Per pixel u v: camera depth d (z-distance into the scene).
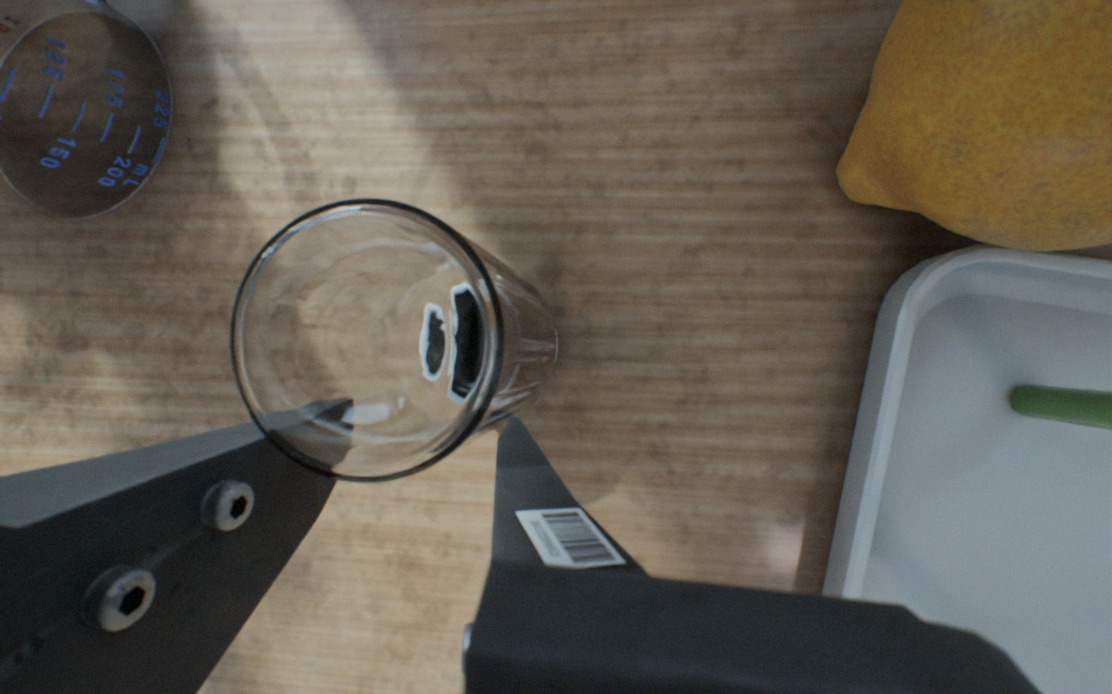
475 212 0.161
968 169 0.104
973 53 0.096
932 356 0.143
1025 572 0.140
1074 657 0.139
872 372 0.140
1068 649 0.139
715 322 0.153
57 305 0.176
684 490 0.154
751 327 0.152
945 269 0.130
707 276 0.153
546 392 0.158
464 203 0.161
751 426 0.152
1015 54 0.091
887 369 0.132
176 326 0.172
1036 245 0.111
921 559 0.143
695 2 0.154
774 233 0.151
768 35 0.152
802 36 0.151
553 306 0.158
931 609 0.143
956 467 0.142
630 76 0.156
